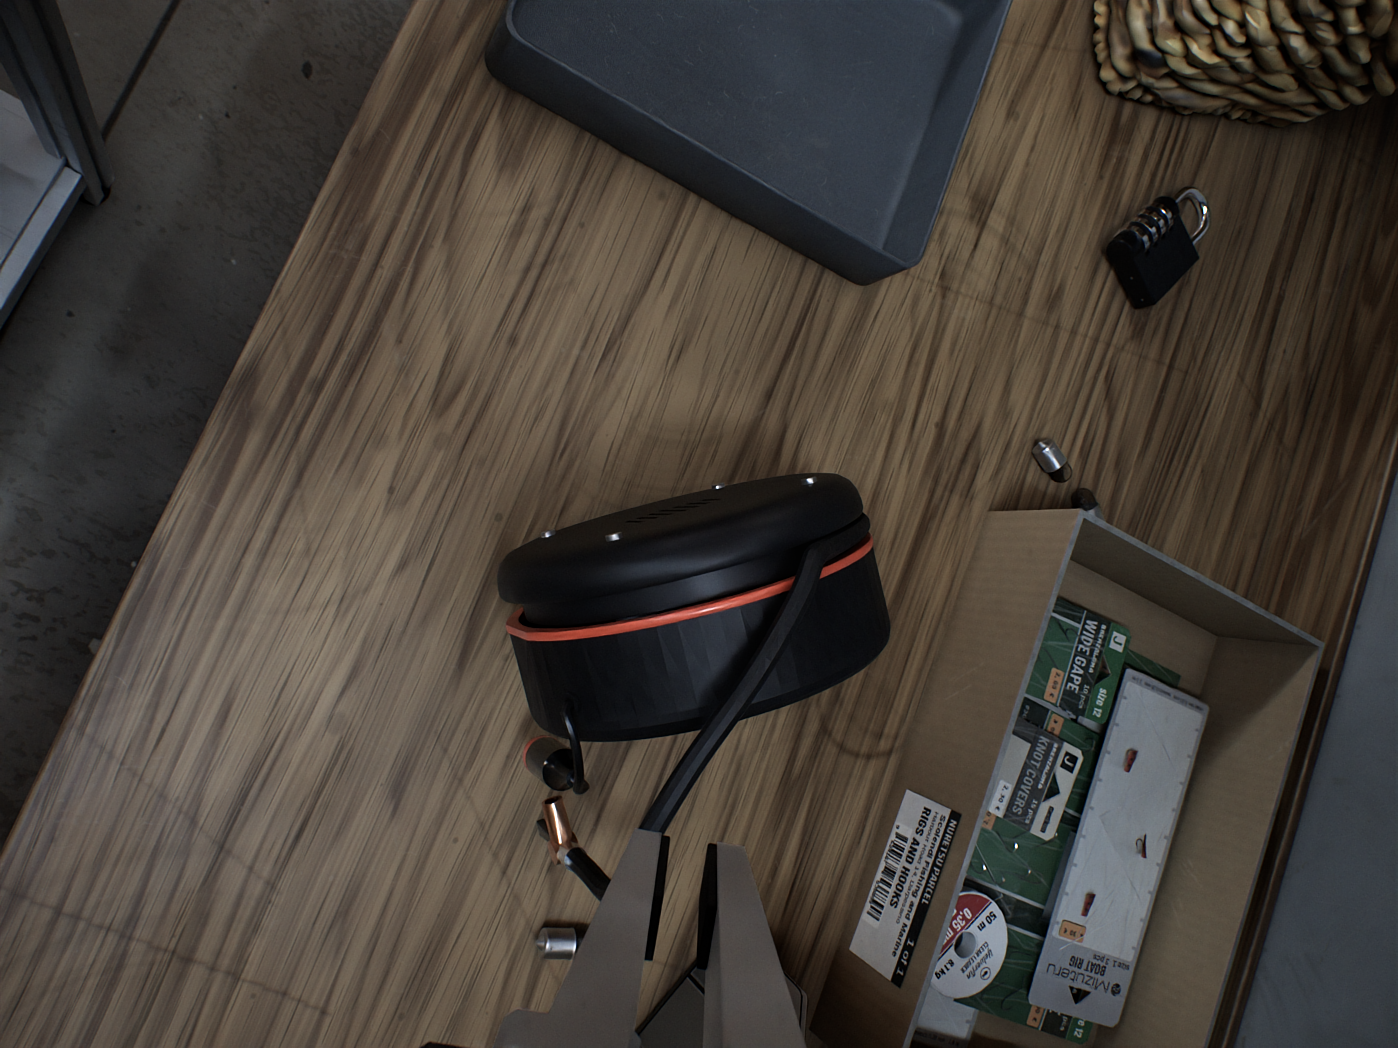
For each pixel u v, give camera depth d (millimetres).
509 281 585
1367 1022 621
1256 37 650
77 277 1247
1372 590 728
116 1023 508
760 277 646
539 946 578
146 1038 513
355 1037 551
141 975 513
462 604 574
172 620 520
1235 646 767
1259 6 637
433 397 569
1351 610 730
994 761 608
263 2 1328
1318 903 673
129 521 1266
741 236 641
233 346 1312
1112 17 722
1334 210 844
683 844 623
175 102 1288
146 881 514
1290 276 824
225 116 1310
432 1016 566
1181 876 729
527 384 589
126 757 511
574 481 599
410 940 562
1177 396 777
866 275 648
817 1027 647
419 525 565
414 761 563
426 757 566
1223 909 693
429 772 566
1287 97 743
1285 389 820
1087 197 746
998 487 714
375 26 1381
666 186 622
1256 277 809
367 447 555
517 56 548
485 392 580
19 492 1222
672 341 623
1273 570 795
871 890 654
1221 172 796
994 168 715
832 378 665
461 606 573
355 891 551
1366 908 647
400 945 560
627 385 612
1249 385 805
